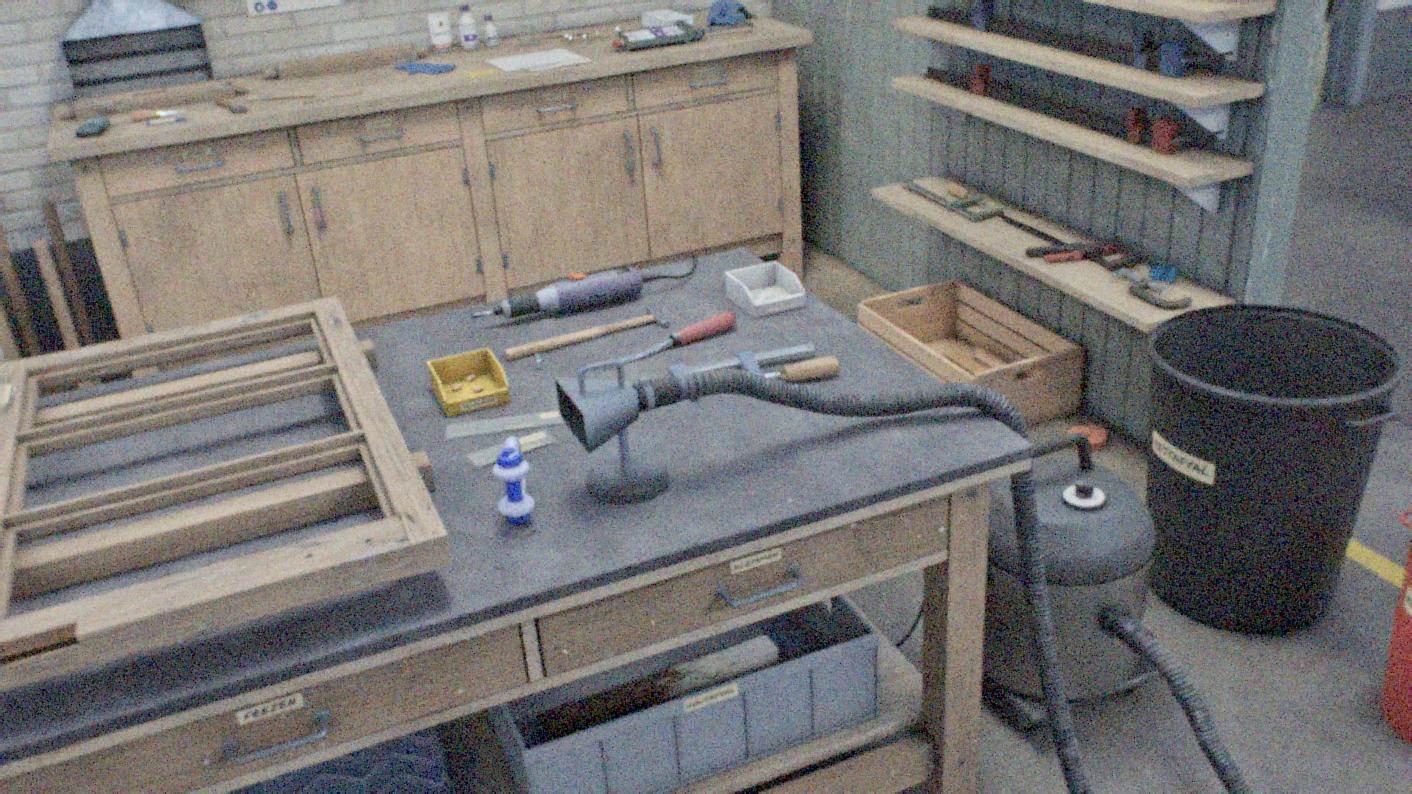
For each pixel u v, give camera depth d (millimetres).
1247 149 2694
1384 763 2193
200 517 1655
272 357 2235
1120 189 3099
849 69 4211
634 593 1642
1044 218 3391
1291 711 2325
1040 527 2158
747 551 1636
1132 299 2856
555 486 1754
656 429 1887
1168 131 2739
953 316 3882
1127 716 2343
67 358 2068
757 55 4037
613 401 1641
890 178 4127
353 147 3643
